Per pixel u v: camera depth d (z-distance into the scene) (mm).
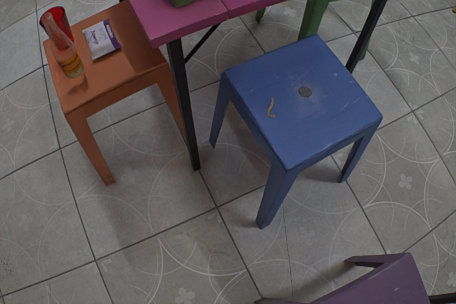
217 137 1169
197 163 1181
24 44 1480
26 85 1381
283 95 832
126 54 879
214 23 558
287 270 1105
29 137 1281
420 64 1448
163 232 1152
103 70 859
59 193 1195
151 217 1170
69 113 824
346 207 1187
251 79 848
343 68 868
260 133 810
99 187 1207
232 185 1216
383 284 661
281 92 835
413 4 1623
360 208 1185
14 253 1098
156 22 535
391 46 1481
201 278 1094
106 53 865
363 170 1241
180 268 1106
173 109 1053
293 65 868
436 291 1054
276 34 1480
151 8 548
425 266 1096
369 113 818
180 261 1115
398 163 1253
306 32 1157
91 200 1189
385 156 1263
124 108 1331
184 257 1120
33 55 1448
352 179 1227
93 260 1108
